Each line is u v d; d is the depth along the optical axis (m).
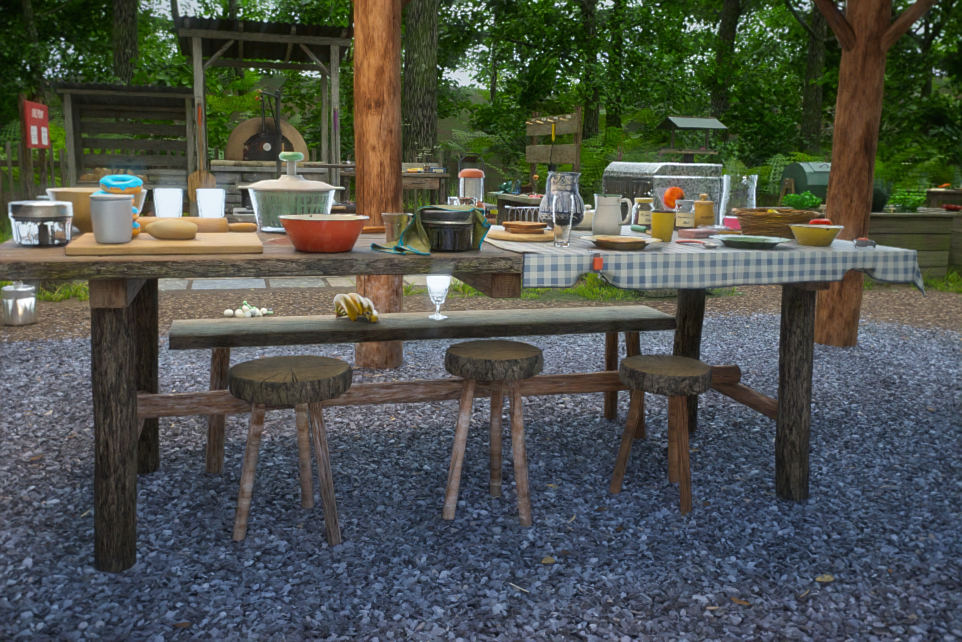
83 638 1.701
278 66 9.245
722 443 2.994
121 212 1.893
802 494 2.484
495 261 2.032
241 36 8.106
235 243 1.960
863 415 3.380
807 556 2.151
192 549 2.097
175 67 12.768
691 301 2.983
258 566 2.021
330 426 3.067
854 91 4.421
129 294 1.880
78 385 3.534
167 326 4.735
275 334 2.586
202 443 2.872
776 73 30.618
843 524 2.337
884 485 2.636
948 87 28.627
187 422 3.071
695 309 2.988
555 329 2.845
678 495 2.517
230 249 1.921
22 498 2.380
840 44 4.541
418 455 2.800
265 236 2.356
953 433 3.155
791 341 2.419
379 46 3.660
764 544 2.224
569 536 2.222
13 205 1.956
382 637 1.742
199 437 2.923
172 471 2.598
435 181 9.437
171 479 2.547
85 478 2.526
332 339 2.631
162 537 2.160
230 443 2.857
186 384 3.576
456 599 1.890
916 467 2.783
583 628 1.778
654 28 13.999
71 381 3.576
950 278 7.268
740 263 2.210
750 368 4.116
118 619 1.779
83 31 27.058
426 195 13.396
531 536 2.209
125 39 14.653
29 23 23.756
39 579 1.953
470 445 2.973
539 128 8.282
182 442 2.862
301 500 2.358
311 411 2.105
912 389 3.791
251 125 8.649
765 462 2.797
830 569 2.066
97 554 1.970
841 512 2.409
